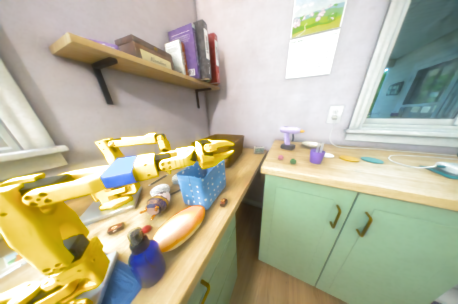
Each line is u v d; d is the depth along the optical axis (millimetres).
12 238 132
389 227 402
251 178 621
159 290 228
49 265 154
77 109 459
